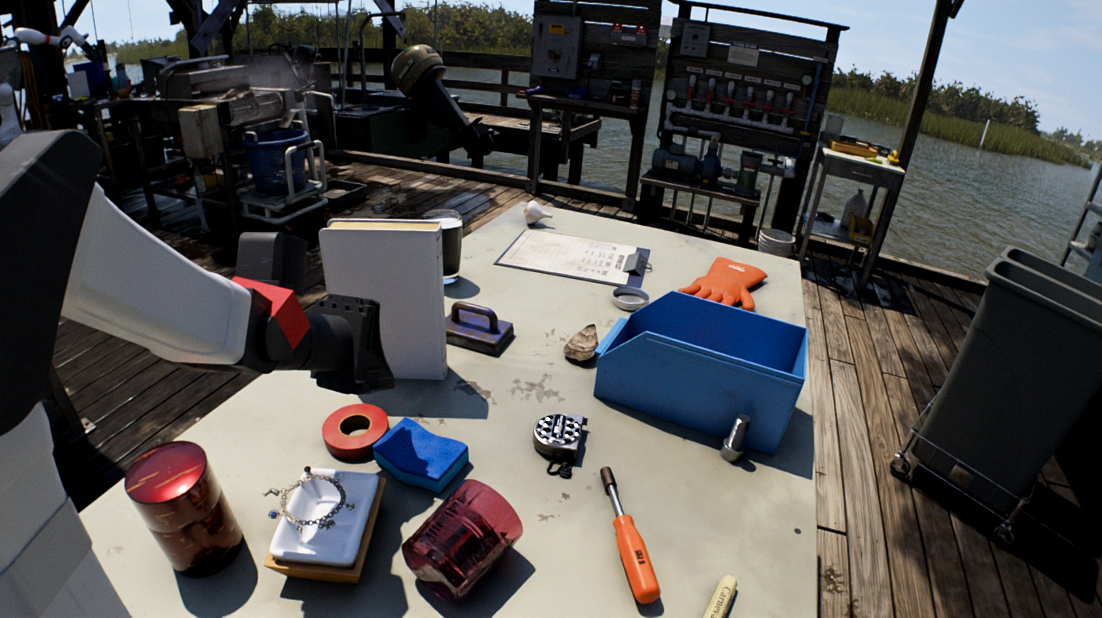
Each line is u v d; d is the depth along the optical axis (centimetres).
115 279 20.8
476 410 70.4
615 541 53.9
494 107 799.3
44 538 15.5
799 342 72.7
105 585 18.9
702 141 372.2
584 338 83.3
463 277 104.4
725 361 63.8
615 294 102.5
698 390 67.4
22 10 284.6
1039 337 130.0
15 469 14.0
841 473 184.4
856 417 212.1
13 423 13.1
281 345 38.1
